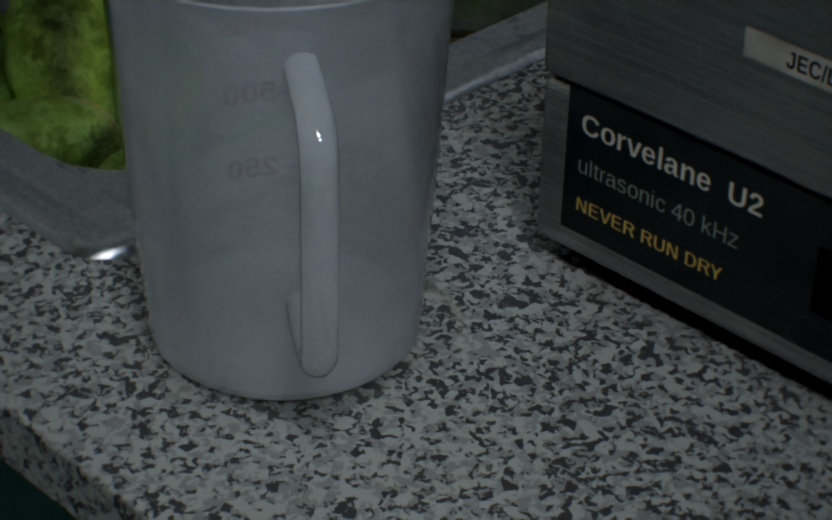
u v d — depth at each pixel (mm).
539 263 734
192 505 611
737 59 627
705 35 633
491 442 641
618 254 705
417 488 620
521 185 783
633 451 638
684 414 656
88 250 731
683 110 654
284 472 626
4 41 1097
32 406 652
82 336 688
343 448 637
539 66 872
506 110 836
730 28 624
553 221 723
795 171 628
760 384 671
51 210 752
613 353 685
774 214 641
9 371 669
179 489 617
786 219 638
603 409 658
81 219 749
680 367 679
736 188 649
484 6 1094
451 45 883
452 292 716
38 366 672
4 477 729
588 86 682
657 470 630
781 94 619
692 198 666
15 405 652
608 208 699
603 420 652
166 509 609
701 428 649
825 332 645
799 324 652
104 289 713
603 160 691
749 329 671
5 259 729
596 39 670
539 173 791
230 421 648
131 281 718
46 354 678
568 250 742
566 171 707
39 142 997
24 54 1078
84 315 699
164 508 609
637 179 682
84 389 661
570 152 702
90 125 1017
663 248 686
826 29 595
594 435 645
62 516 705
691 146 657
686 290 686
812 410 659
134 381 666
